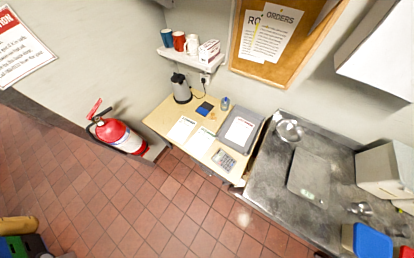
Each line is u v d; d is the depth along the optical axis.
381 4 0.241
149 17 0.631
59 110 0.481
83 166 1.430
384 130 0.487
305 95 0.597
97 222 1.115
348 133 0.605
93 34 0.469
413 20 0.184
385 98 0.410
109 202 1.218
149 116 0.938
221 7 0.511
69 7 0.371
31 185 1.285
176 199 1.238
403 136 0.450
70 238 1.029
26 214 1.110
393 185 0.399
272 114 0.825
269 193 0.535
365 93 0.441
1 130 1.749
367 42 0.263
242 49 0.590
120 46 0.580
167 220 1.137
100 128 0.582
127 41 0.597
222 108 0.931
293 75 0.540
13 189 1.242
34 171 1.380
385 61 0.264
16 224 0.880
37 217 1.105
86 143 1.609
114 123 0.615
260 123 0.881
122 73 0.652
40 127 1.772
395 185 0.393
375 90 0.414
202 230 1.092
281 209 0.498
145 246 1.023
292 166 0.578
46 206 1.171
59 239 1.017
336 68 0.355
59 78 0.438
